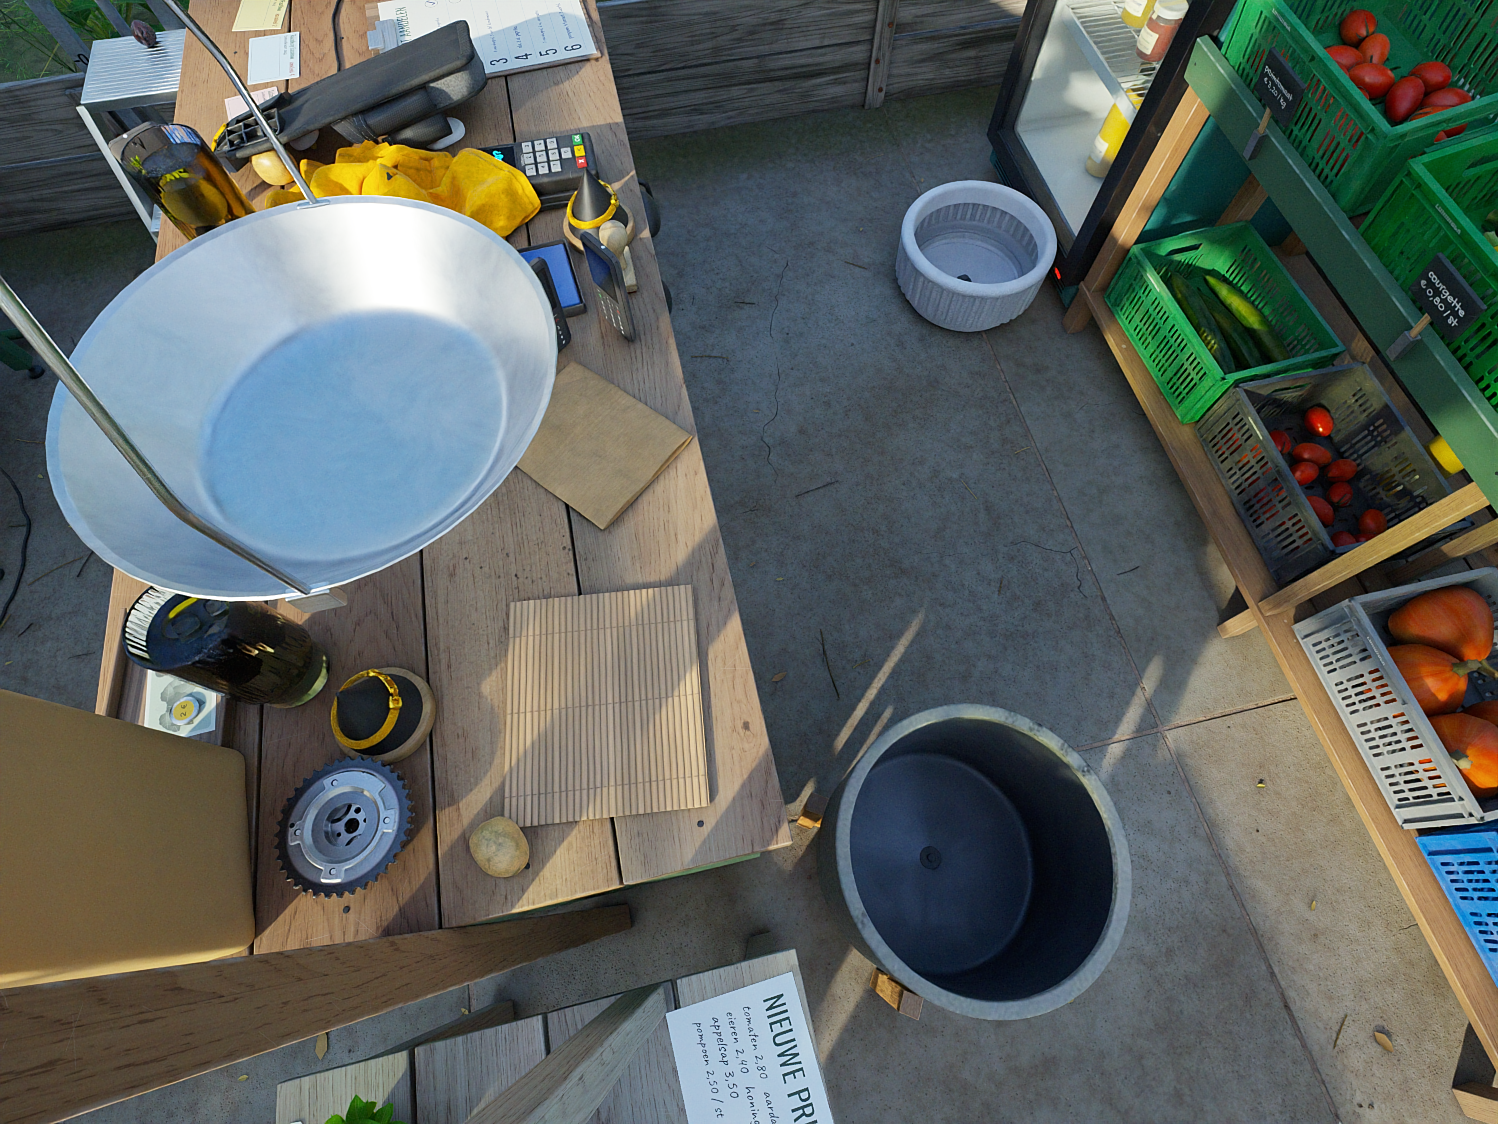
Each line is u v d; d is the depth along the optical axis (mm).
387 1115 635
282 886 614
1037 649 1633
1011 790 1299
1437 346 1042
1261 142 1241
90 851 469
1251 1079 1311
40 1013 254
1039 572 1708
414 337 541
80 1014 268
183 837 551
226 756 628
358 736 624
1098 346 1974
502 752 658
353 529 477
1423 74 1195
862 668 1615
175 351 495
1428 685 1312
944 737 1228
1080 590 1690
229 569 429
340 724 627
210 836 579
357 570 405
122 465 453
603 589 722
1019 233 2021
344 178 872
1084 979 927
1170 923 1412
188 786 574
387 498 487
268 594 392
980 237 2068
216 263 502
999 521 1762
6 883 411
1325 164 1170
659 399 813
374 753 640
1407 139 1051
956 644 1638
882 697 1589
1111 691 1595
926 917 1252
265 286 520
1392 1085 1308
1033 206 1922
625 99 2178
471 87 914
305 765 654
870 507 1777
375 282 537
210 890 563
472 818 635
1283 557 1503
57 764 465
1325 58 1103
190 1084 1308
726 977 833
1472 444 1023
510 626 701
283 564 454
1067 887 1136
